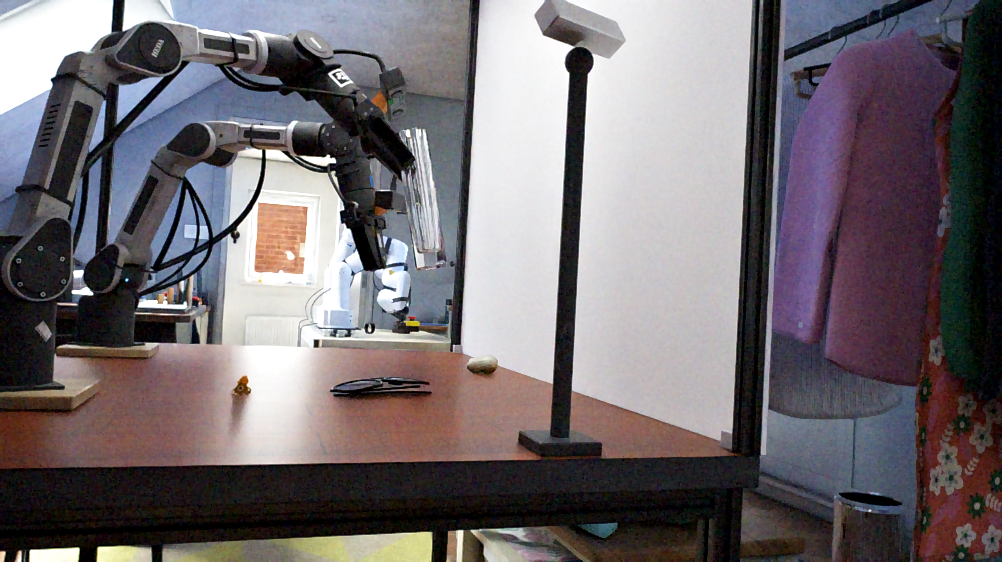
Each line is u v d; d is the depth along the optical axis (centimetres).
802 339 132.7
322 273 861.8
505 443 69.8
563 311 68.0
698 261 82.8
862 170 130.2
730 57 79.3
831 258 130.8
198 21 362.9
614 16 107.0
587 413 91.3
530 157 137.4
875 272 130.6
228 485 55.8
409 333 363.6
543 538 167.2
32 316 76.8
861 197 129.9
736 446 71.3
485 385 114.3
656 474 67.2
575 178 68.3
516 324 139.2
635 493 67.6
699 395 81.0
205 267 481.6
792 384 155.2
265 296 840.8
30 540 52.6
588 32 68.3
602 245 106.2
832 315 128.7
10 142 363.0
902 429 299.3
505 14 157.6
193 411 77.7
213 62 96.4
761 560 124.1
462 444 68.3
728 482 69.5
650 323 92.0
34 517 52.7
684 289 85.1
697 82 85.1
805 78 148.9
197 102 480.6
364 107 100.0
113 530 54.5
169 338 234.0
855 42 313.2
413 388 106.0
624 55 103.2
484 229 162.9
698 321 82.1
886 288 132.0
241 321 832.2
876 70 131.2
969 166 107.5
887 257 132.1
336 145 121.8
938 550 115.4
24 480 51.7
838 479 328.2
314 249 870.6
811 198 133.3
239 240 832.0
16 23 325.7
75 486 52.7
